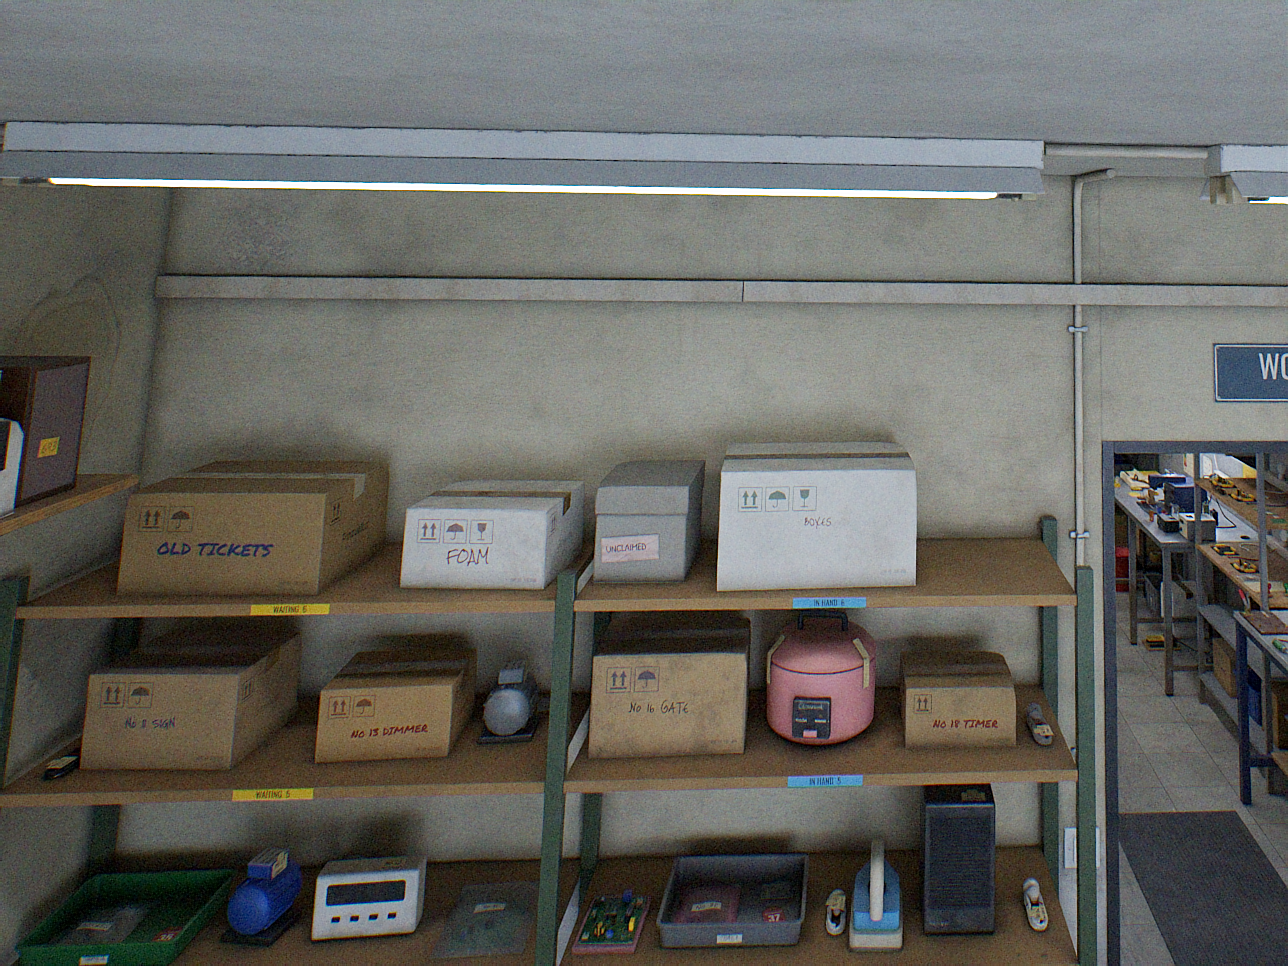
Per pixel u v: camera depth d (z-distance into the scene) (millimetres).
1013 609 2614
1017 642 2604
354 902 2178
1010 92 1065
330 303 2598
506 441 2583
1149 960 3900
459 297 2594
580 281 2620
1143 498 7140
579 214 2671
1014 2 635
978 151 1639
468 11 685
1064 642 2612
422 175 1531
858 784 2149
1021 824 2546
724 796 2507
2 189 2074
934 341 2691
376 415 2570
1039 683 2594
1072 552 2643
